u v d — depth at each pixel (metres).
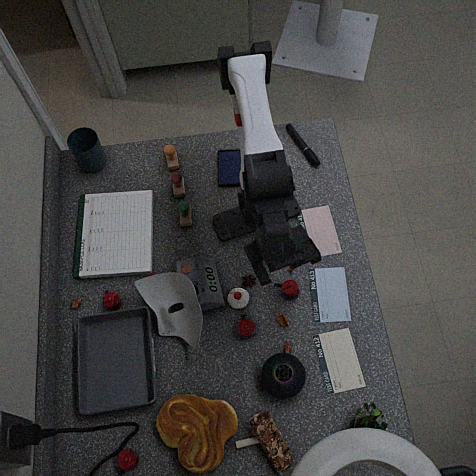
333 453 0.601
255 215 0.891
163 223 1.220
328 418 1.033
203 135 1.325
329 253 1.181
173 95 2.483
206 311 1.129
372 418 0.976
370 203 2.226
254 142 0.847
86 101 2.473
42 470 0.945
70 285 1.157
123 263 1.161
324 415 1.036
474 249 2.131
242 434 1.022
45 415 0.991
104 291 1.144
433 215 2.198
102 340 1.100
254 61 0.882
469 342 1.969
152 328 1.114
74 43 2.630
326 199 1.243
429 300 2.041
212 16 2.224
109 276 1.163
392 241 2.149
